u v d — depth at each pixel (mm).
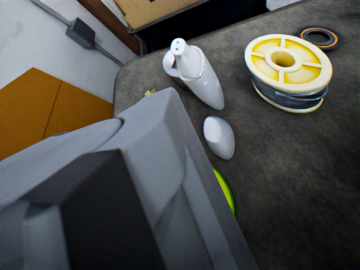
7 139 321
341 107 144
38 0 537
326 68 122
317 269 107
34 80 416
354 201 115
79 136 54
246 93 188
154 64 289
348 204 115
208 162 70
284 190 133
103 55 749
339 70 159
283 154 145
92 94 542
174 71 215
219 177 128
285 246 118
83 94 514
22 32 464
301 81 127
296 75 131
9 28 437
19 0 502
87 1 768
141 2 419
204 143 181
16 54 423
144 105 61
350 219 111
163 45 554
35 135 360
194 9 424
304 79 127
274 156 147
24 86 391
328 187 123
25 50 448
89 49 683
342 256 106
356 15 178
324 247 110
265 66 147
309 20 199
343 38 172
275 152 148
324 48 170
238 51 223
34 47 475
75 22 611
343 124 138
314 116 149
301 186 130
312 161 135
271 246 121
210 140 148
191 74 132
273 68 141
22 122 353
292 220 123
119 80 311
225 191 122
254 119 170
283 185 135
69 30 594
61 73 514
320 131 142
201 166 52
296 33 193
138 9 432
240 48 224
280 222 125
